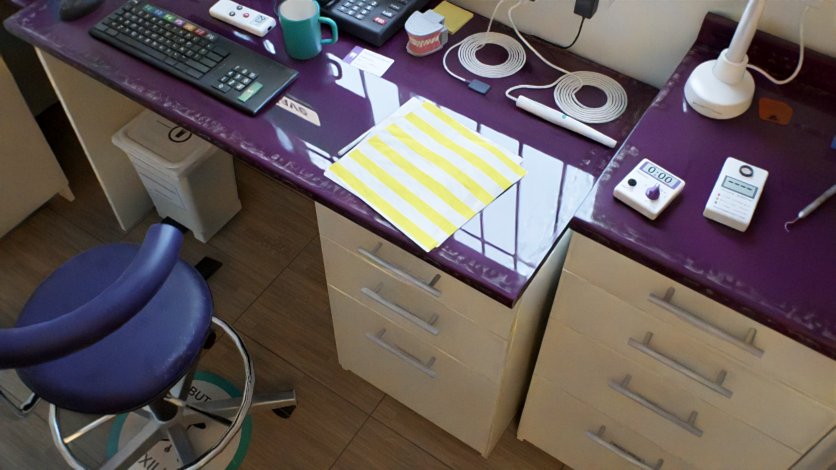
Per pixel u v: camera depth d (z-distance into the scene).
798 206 1.136
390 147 1.401
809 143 1.214
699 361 1.217
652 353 1.212
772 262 1.074
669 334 1.214
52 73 1.755
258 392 1.919
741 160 1.191
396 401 1.909
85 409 1.321
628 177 1.140
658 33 1.442
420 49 1.547
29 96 2.438
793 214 1.127
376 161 1.380
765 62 1.320
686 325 1.175
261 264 2.153
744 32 1.179
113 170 2.063
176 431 1.724
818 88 1.292
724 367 1.191
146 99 1.474
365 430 1.863
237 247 2.188
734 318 1.103
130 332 1.380
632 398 1.331
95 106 1.908
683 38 1.419
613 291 1.221
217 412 1.768
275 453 1.825
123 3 1.650
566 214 1.314
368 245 1.399
